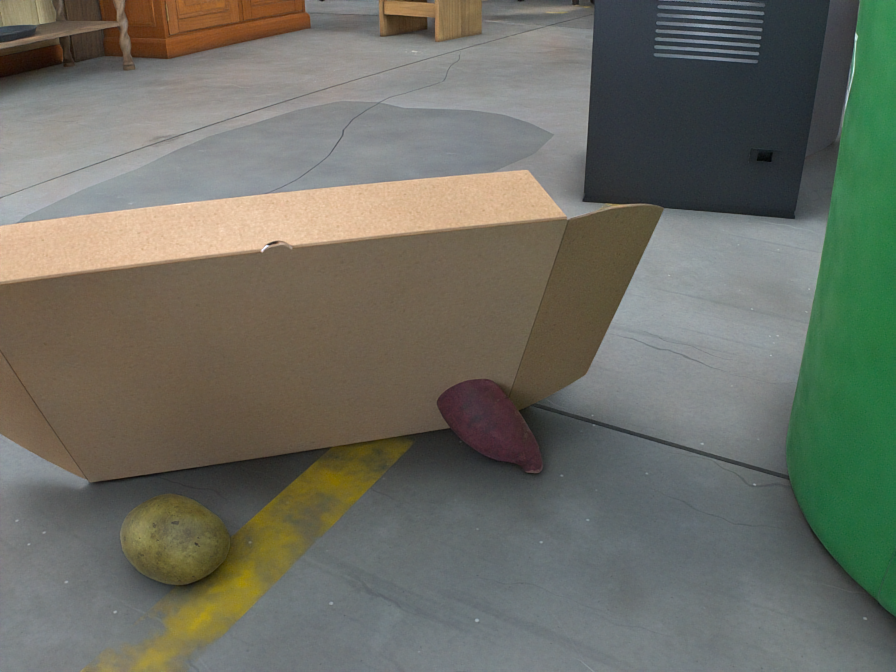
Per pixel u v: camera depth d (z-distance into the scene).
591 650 0.563
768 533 0.667
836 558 0.616
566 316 0.692
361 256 0.544
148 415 0.648
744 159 1.333
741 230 1.311
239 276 0.529
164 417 0.657
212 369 0.614
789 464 0.707
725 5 1.219
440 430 0.811
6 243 0.481
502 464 0.761
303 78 2.553
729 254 1.218
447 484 0.734
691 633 0.573
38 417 0.619
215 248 0.508
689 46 1.263
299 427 0.728
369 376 0.681
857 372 0.563
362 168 1.622
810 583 0.613
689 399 0.857
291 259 0.528
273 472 0.749
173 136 1.907
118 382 0.597
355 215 0.533
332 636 0.575
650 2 1.242
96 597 0.602
